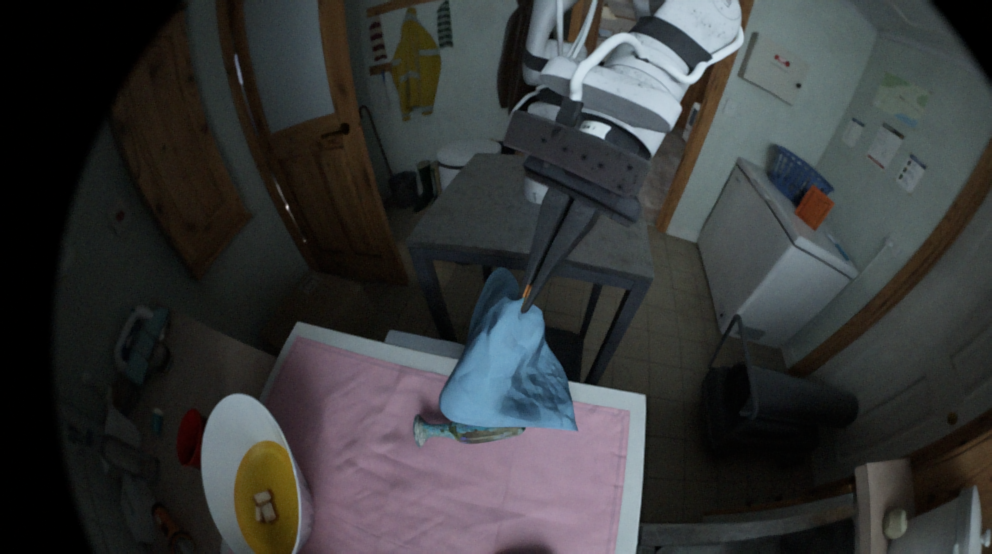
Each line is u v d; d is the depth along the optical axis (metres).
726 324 1.569
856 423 0.988
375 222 1.181
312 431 0.289
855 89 0.635
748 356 0.852
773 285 1.217
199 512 0.175
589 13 0.217
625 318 0.586
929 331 0.555
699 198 1.840
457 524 0.270
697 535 0.335
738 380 1.028
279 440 0.227
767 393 0.934
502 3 0.852
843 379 1.150
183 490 0.175
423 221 0.499
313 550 0.212
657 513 1.109
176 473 0.181
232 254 0.790
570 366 1.273
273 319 1.078
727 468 1.235
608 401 0.368
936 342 0.509
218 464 0.171
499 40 1.078
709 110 1.254
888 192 0.689
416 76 1.183
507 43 1.034
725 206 1.656
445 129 1.637
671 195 1.882
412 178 1.971
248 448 0.215
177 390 0.259
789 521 0.341
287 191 0.994
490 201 0.549
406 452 0.302
